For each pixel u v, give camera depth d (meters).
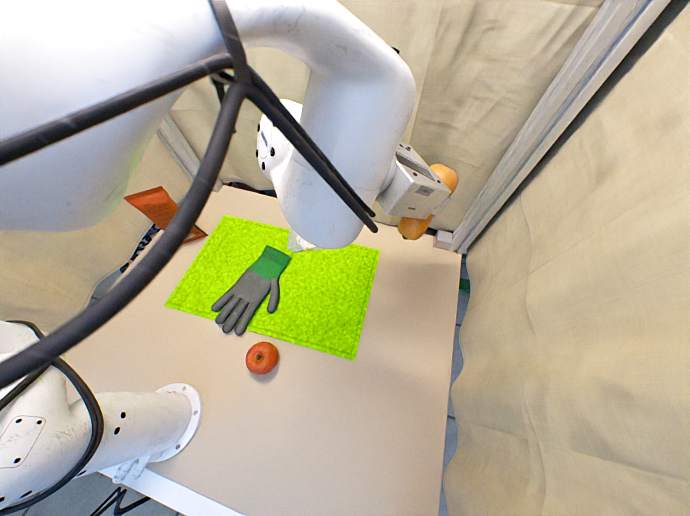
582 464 0.213
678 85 0.223
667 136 0.220
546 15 0.295
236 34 0.080
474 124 0.430
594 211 0.277
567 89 0.302
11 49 0.062
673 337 0.172
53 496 0.993
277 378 0.503
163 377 0.505
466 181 0.523
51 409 0.253
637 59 0.269
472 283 0.596
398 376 0.504
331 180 0.120
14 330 0.258
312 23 0.095
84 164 0.076
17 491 0.220
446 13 0.316
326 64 0.126
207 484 0.421
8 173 0.068
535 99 0.362
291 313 0.569
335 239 0.185
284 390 0.492
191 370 0.512
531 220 0.404
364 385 0.496
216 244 0.667
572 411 0.223
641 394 0.172
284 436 0.454
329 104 0.141
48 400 0.255
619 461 0.184
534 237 0.387
